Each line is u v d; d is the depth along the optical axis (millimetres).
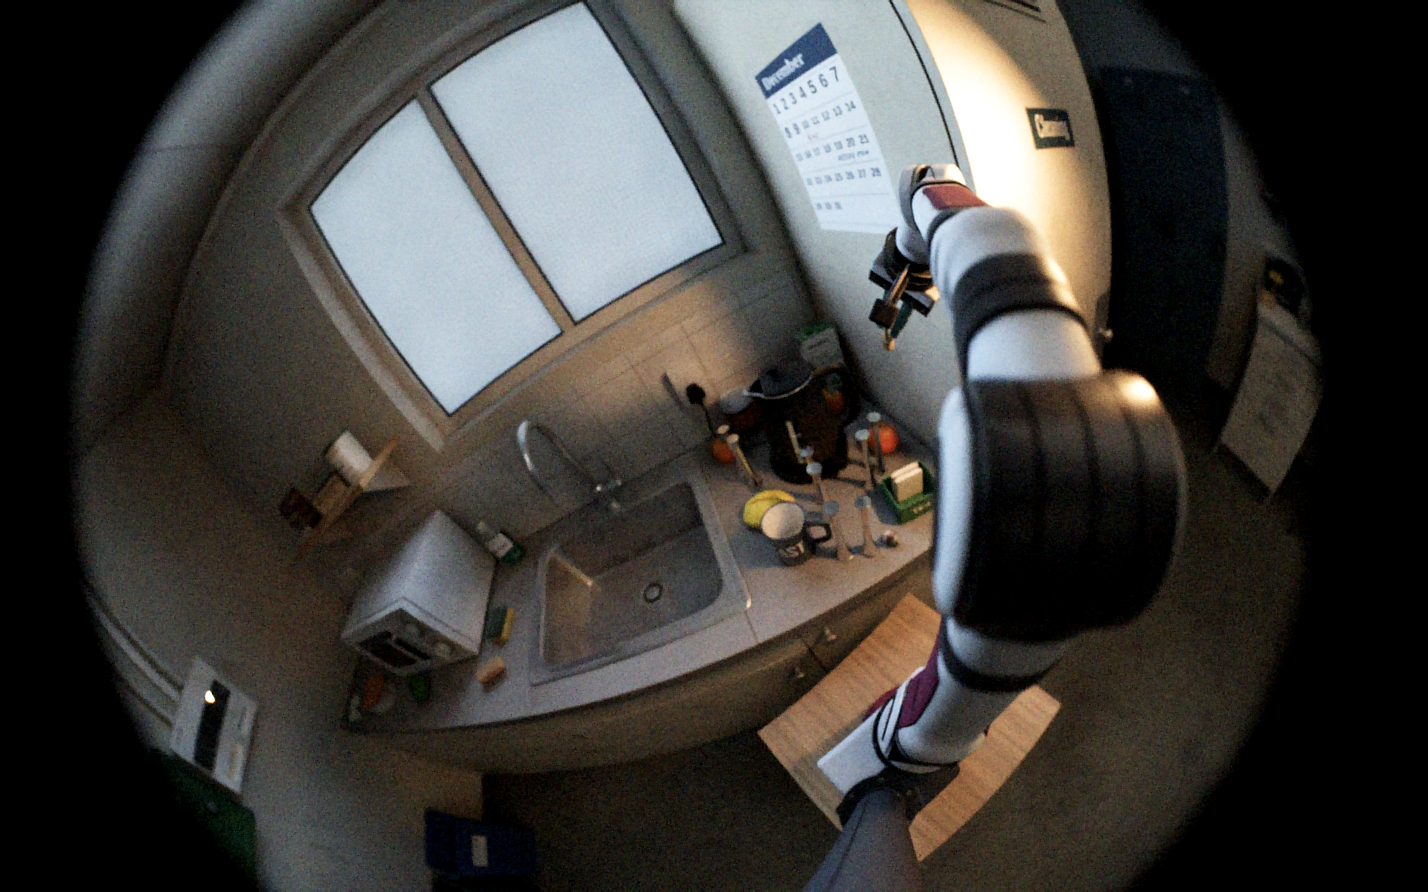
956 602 65
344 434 639
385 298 685
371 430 756
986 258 81
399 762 799
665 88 575
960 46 147
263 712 365
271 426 621
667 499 947
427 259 676
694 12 359
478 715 598
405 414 773
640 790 1016
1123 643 523
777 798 840
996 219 81
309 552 885
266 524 760
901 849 71
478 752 828
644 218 771
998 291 76
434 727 596
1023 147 215
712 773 1000
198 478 465
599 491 926
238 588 530
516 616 808
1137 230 632
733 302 820
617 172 694
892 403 732
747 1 261
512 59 454
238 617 474
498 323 819
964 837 430
